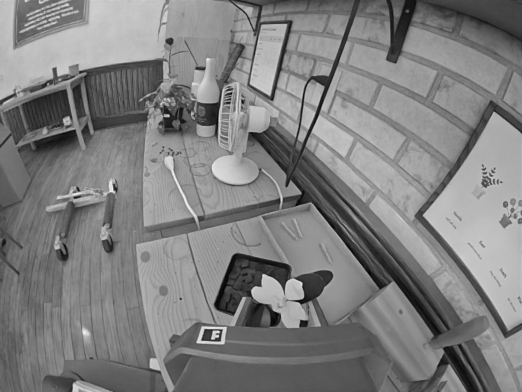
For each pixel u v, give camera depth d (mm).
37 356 302
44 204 1011
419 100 253
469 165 197
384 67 288
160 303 257
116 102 1955
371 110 347
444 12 141
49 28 706
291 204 578
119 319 734
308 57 458
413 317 243
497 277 154
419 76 235
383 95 311
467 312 198
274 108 658
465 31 129
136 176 1564
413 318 242
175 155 557
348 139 416
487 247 176
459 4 100
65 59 1144
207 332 81
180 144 609
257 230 418
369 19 269
